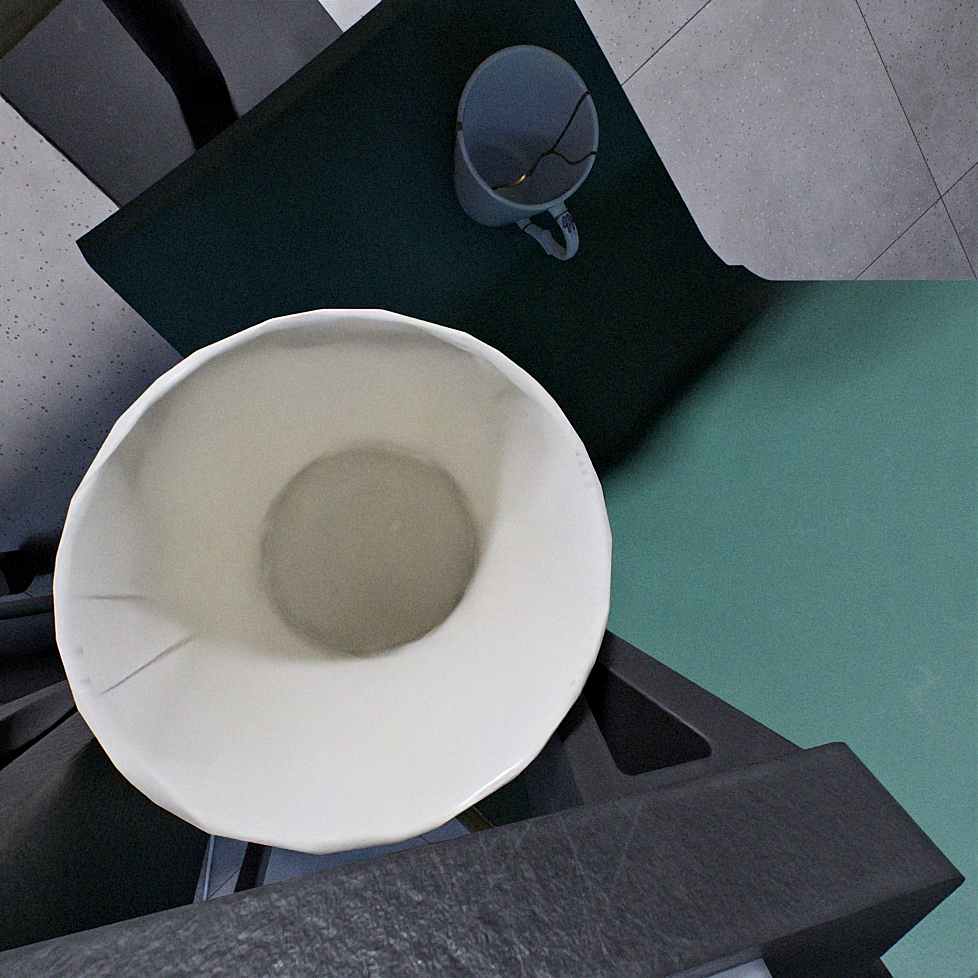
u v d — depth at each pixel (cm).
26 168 66.3
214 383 5.1
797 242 94.0
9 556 73.0
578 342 42.8
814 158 90.8
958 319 25.5
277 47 68.0
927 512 21.5
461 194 34.4
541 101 31.7
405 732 5.8
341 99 34.8
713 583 25.4
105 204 69.1
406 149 36.4
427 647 8.3
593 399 41.7
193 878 5.6
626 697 6.3
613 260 41.4
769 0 82.5
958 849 14.4
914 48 90.2
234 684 5.6
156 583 5.2
